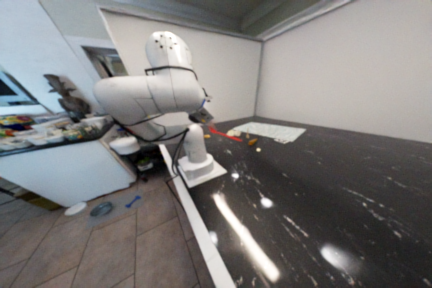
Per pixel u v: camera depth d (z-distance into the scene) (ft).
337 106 2.949
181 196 1.315
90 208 3.825
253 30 6.403
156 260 2.513
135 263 2.489
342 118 2.964
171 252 2.627
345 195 1.200
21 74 4.164
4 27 3.612
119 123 0.729
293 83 3.545
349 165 1.649
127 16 2.203
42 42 4.046
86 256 2.645
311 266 0.736
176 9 5.154
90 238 2.988
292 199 1.191
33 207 3.989
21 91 4.287
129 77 0.561
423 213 0.994
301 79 3.337
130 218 3.428
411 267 0.708
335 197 1.185
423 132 2.140
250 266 0.751
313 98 3.289
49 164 3.059
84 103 5.057
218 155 2.125
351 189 1.265
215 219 1.045
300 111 3.707
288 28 3.063
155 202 3.902
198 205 1.187
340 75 2.691
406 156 1.774
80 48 4.513
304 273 0.710
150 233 3.019
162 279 2.246
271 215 1.050
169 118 3.569
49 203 3.637
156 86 0.567
